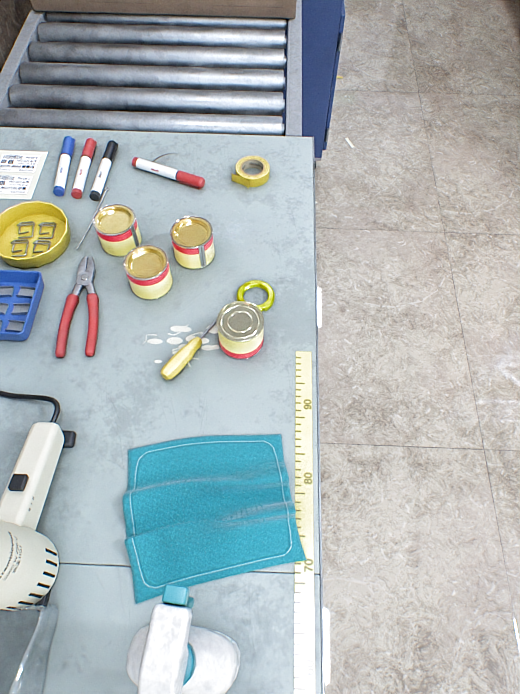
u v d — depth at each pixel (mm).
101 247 826
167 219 857
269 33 1134
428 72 2312
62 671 540
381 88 2251
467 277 1741
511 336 1626
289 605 573
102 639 555
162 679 321
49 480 604
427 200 1918
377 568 1286
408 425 1475
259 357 728
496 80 2286
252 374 715
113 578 585
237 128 987
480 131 2114
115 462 652
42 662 544
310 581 585
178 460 651
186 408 689
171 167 919
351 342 1611
